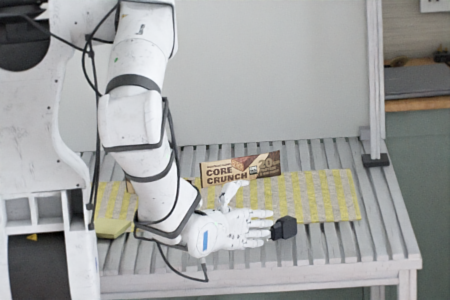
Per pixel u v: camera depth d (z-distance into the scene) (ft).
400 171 11.040
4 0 7.328
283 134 10.414
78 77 10.277
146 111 6.576
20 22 7.378
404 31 11.959
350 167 9.754
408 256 8.224
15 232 7.553
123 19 7.120
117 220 8.931
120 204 9.303
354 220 8.784
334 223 8.771
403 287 8.329
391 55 12.034
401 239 8.531
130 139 6.635
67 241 7.506
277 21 10.107
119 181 9.747
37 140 7.444
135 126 6.593
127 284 8.308
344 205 9.016
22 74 7.358
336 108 10.336
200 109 10.353
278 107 10.339
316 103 10.324
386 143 10.927
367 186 9.364
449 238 11.253
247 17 10.100
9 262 7.529
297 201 9.144
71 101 10.344
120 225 8.842
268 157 9.558
